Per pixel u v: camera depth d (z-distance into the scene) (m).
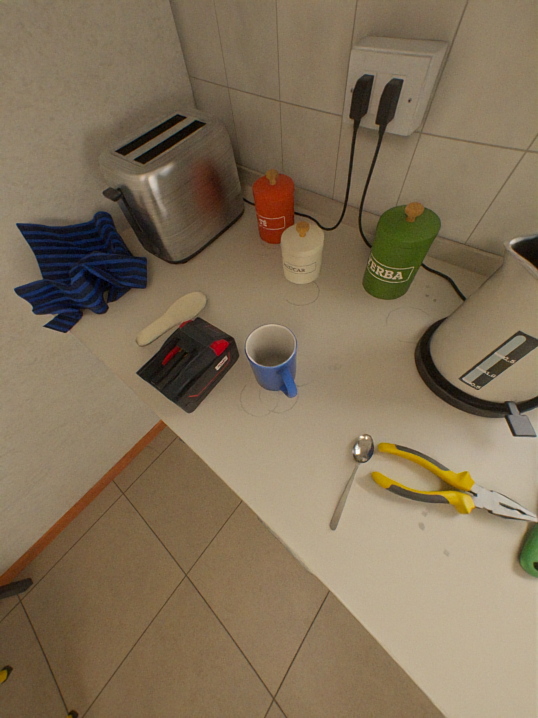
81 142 0.597
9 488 0.915
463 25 0.376
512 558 0.341
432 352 0.438
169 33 0.625
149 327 0.558
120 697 0.969
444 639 0.314
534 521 0.339
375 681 0.928
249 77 0.589
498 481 0.379
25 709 0.987
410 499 0.377
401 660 0.309
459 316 0.383
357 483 0.391
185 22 0.606
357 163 0.562
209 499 1.218
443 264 0.576
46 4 0.494
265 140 0.662
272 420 0.447
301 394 0.464
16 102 0.513
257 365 0.391
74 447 1.024
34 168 0.566
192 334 0.435
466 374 0.386
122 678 0.988
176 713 0.939
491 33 0.368
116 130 0.631
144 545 1.160
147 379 0.420
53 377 0.817
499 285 0.319
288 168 0.673
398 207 0.467
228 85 0.632
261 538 1.130
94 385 0.941
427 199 0.527
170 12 0.612
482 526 0.357
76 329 0.582
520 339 0.311
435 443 0.408
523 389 0.362
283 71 0.539
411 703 0.904
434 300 0.534
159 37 0.615
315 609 1.015
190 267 0.646
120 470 1.304
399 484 0.369
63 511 1.173
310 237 0.524
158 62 0.632
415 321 0.515
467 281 0.548
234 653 0.984
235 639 0.999
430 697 0.297
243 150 0.725
